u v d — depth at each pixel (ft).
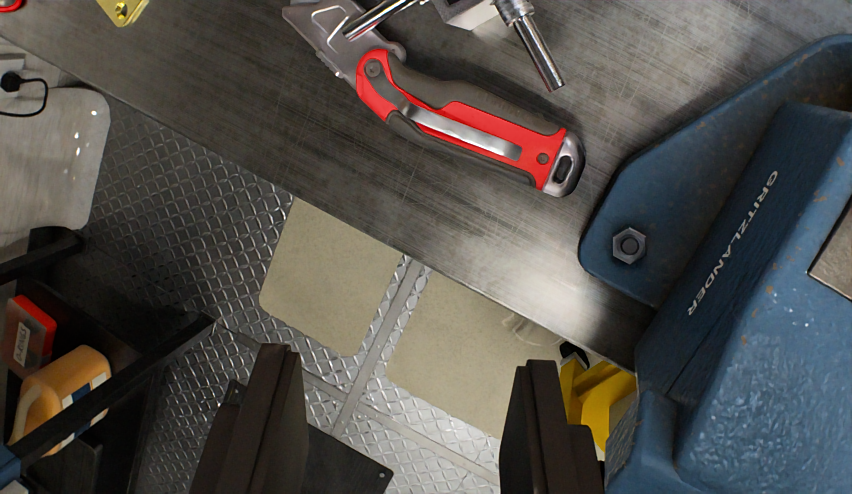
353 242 4.335
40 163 4.400
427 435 4.650
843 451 0.566
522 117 0.877
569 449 0.331
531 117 0.879
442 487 4.760
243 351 4.846
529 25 0.781
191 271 4.754
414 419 4.636
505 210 0.986
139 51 1.063
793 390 0.578
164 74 1.063
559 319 1.016
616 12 0.861
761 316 0.587
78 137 4.544
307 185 1.056
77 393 4.048
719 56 0.843
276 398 0.353
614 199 0.883
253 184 4.404
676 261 0.885
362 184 1.032
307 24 0.932
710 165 0.835
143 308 4.990
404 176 1.010
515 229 0.991
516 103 0.935
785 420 0.572
